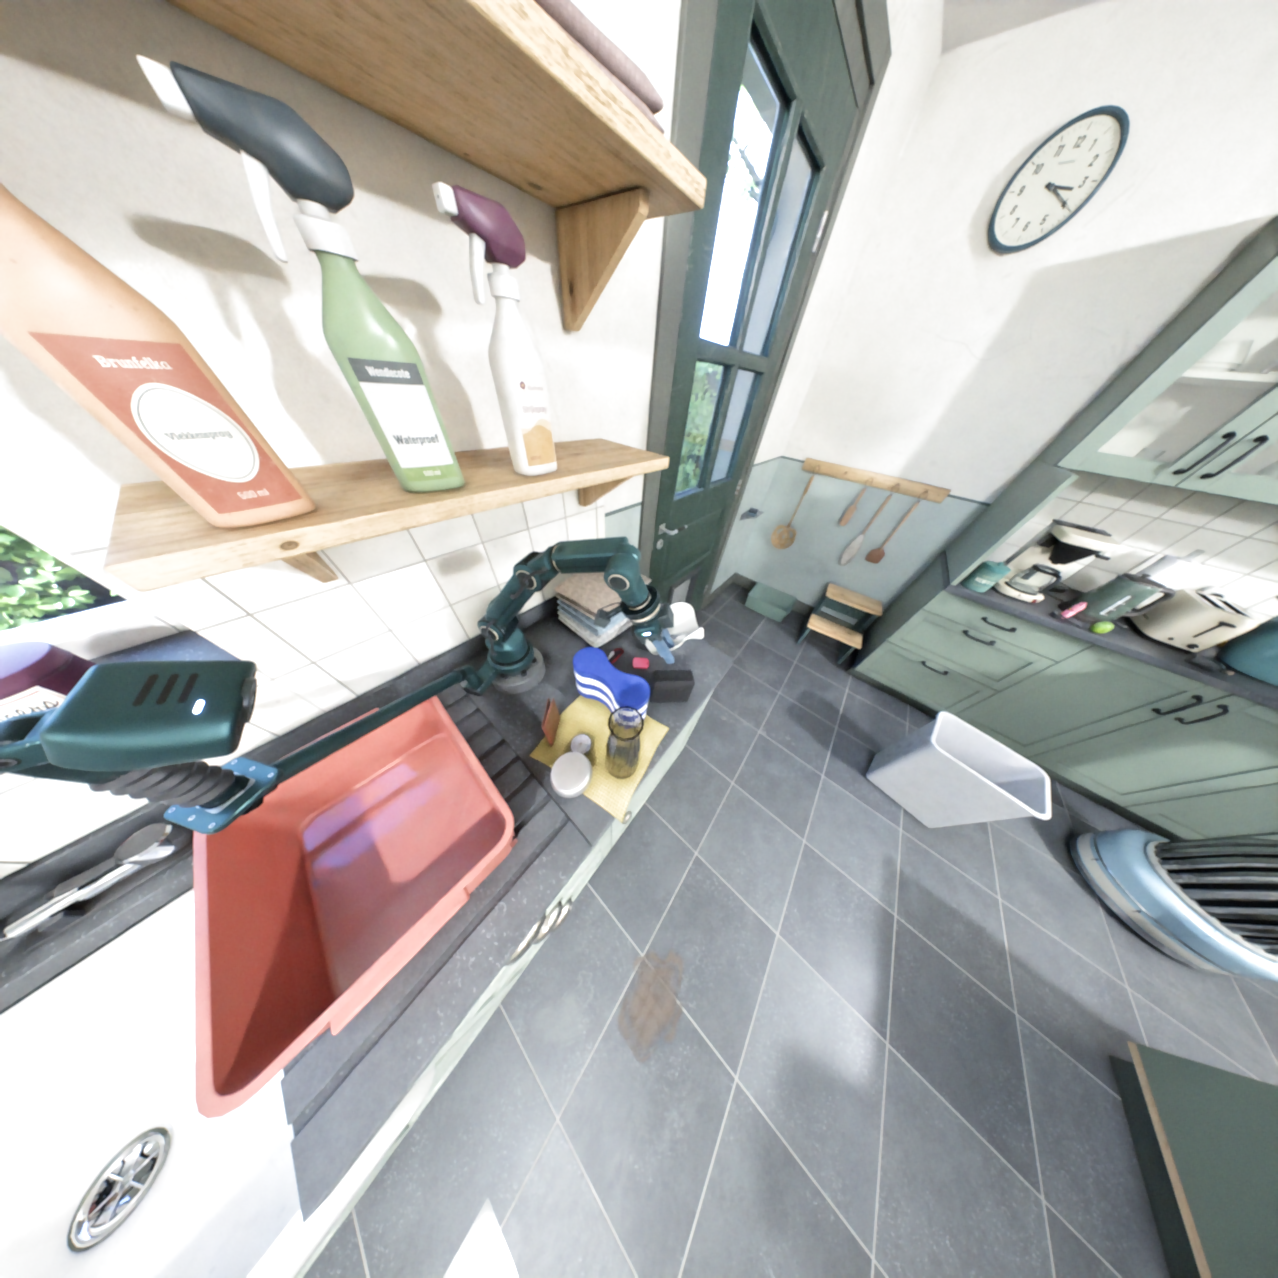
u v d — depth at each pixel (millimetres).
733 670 2033
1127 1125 838
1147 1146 799
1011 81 1015
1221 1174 693
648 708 731
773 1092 828
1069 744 1464
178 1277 360
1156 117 912
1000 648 1443
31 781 361
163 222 265
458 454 517
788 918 1104
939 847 1329
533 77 253
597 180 382
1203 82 855
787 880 1190
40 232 161
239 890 357
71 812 398
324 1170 293
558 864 488
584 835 522
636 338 703
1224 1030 991
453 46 235
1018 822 1442
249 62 259
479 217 282
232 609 417
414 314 411
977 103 1069
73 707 170
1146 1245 716
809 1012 941
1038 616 1276
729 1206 708
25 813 369
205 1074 251
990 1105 843
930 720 1864
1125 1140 820
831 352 1653
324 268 240
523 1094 793
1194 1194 706
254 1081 251
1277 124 827
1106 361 1163
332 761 480
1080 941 1129
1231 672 1054
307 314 346
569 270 500
